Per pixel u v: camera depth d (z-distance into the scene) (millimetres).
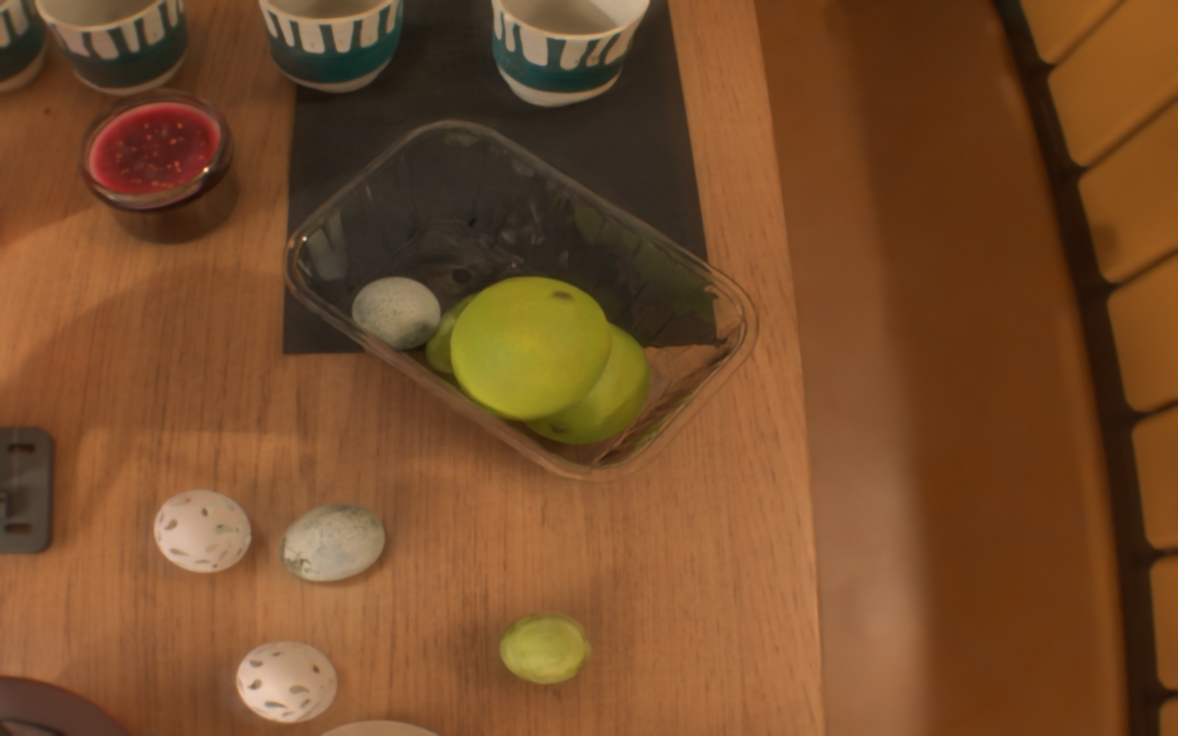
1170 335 859
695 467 576
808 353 915
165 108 549
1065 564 875
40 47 581
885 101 1026
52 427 538
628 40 578
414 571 537
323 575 503
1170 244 866
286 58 577
